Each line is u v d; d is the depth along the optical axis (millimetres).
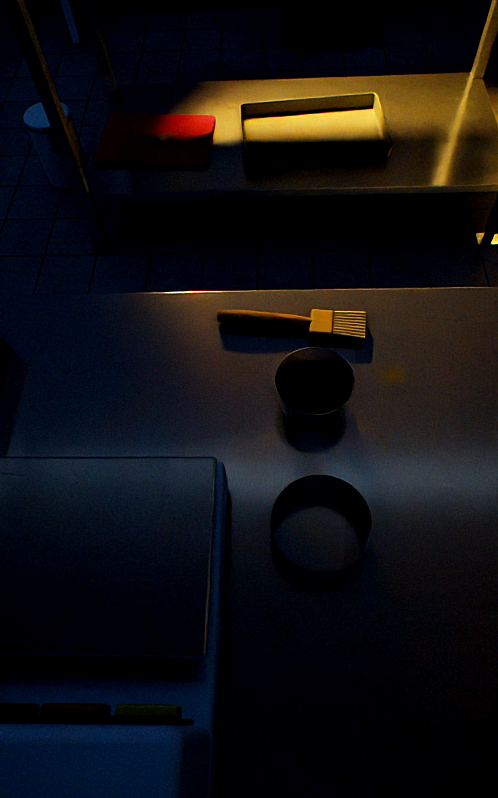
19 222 2165
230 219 2126
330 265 1984
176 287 1959
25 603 465
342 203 2147
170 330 721
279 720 492
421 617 531
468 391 657
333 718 492
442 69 2584
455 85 2087
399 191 1827
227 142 1966
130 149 1944
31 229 2142
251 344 705
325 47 2691
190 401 665
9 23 2953
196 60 2708
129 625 453
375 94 1997
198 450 632
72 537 493
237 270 1989
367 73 2593
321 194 1842
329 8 2541
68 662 466
